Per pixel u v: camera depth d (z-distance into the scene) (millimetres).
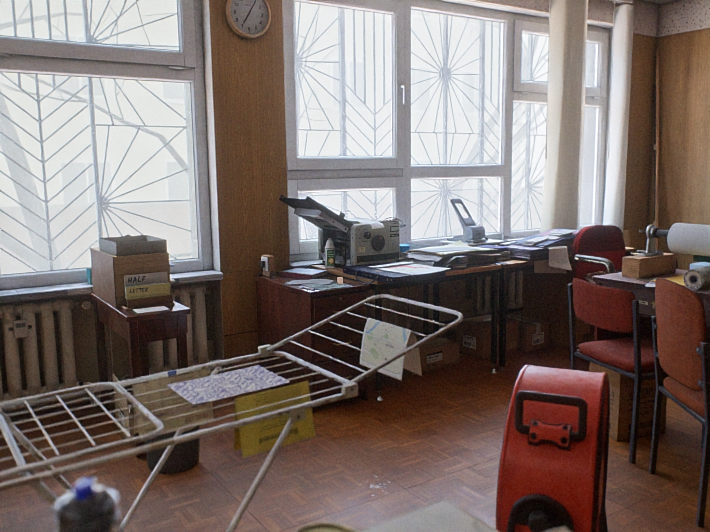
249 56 4109
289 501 2743
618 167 6011
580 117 5620
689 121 6121
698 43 5989
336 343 3741
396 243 4312
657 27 6271
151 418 1517
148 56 3876
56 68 3637
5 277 3620
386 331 2001
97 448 1361
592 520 1686
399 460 3114
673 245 3298
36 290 3595
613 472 2964
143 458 3173
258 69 4151
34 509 2706
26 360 3632
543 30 5611
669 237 3306
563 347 4976
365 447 3264
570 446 1722
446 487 2846
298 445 3298
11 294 3488
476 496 2765
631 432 3041
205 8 3981
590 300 3197
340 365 3773
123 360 4054
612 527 2514
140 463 3119
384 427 3513
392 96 4880
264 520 2597
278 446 1582
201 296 4132
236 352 4285
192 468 3059
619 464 3042
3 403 1644
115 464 3112
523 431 1759
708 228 3172
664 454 3141
